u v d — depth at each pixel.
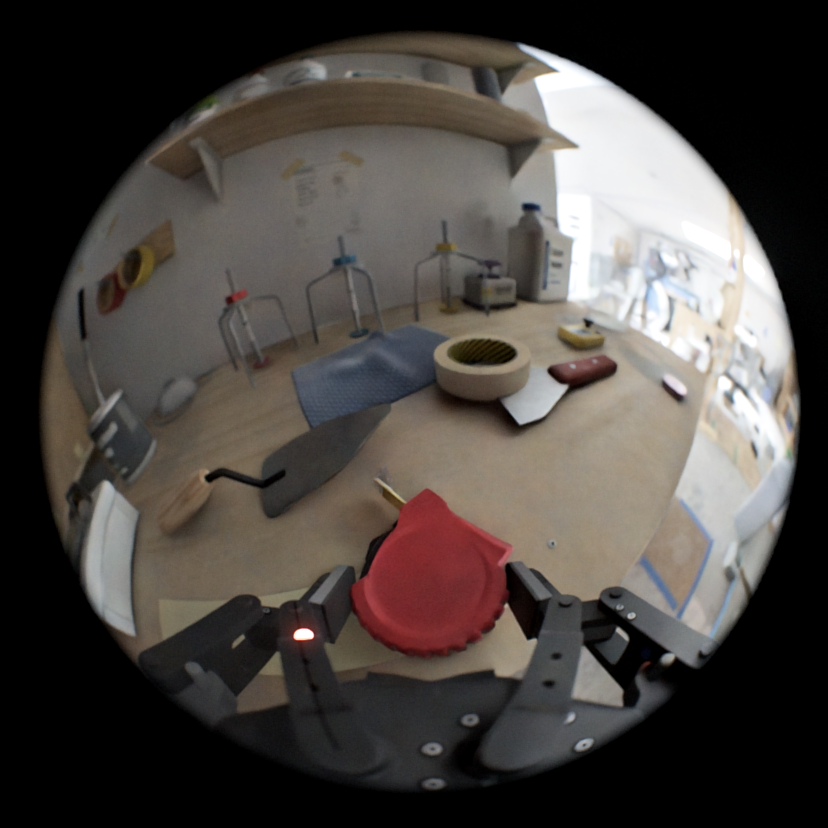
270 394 0.293
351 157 0.281
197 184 0.149
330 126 0.198
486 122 0.218
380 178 0.341
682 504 0.645
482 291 0.446
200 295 0.320
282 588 0.109
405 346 0.355
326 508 0.159
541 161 0.378
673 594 0.342
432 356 0.322
